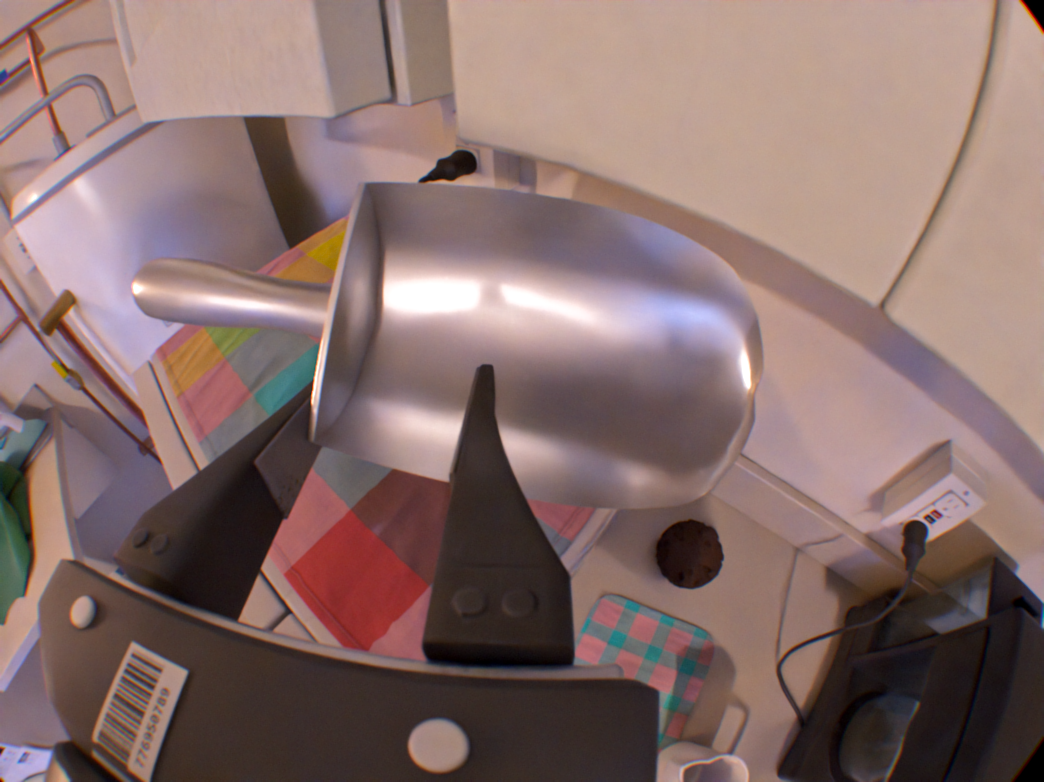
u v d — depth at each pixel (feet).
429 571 0.723
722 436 0.404
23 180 1.184
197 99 0.330
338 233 1.485
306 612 0.660
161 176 1.251
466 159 1.223
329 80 0.188
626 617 1.392
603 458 0.380
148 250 1.377
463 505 0.214
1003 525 0.641
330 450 0.888
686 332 0.401
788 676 1.144
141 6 0.310
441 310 0.413
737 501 1.610
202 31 0.222
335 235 1.476
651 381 0.414
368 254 0.364
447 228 0.366
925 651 0.653
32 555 1.296
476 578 0.171
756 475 1.442
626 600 1.435
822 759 0.772
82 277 1.205
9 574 1.118
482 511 0.209
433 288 0.405
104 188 1.038
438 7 0.199
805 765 0.780
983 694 0.279
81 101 1.298
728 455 0.391
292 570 0.710
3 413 1.507
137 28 0.385
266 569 0.709
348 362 0.372
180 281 0.318
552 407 0.401
